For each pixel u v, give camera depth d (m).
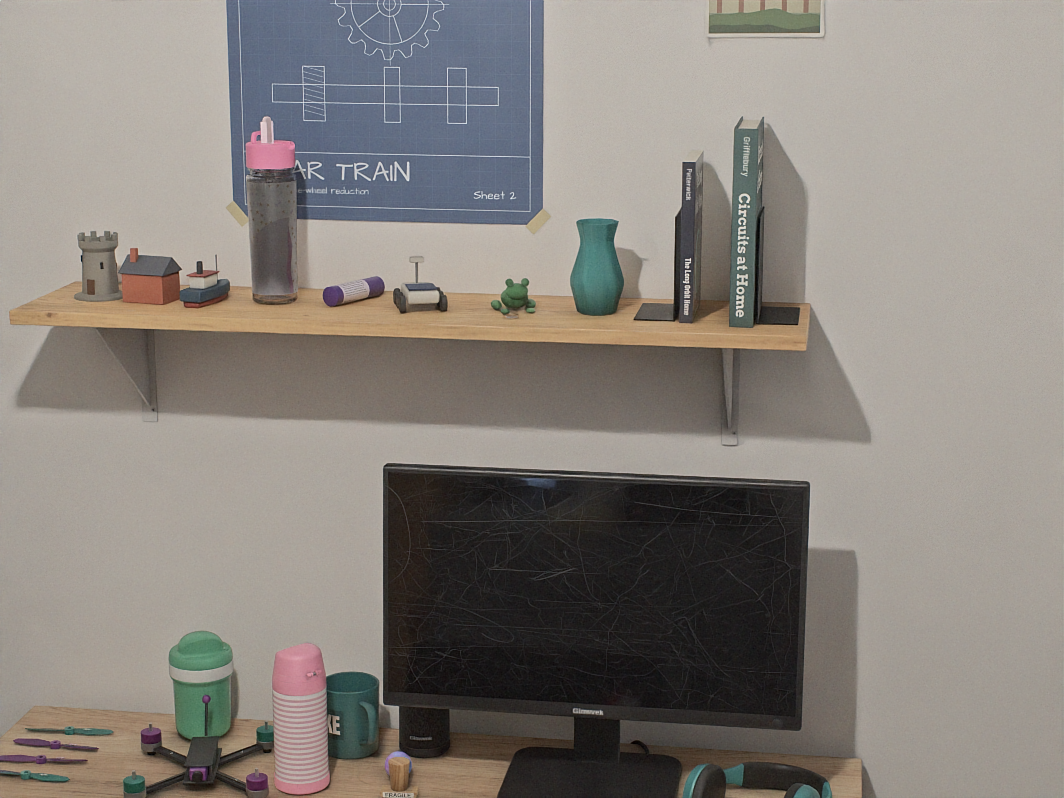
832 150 2.496
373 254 2.623
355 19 2.552
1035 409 2.532
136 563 2.783
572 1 2.504
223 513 2.744
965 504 2.575
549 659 2.510
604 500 2.464
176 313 2.471
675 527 2.455
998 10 2.425
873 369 2.553
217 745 2.631
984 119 2.458
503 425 2.650
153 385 2.712
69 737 2.728
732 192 2.349
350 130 2.587
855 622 2.636
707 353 2.583
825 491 2.601
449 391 2.651
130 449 2.744
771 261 2.541
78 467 2.763
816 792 2.408
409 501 2.505
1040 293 2.496
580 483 2.465
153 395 2.716
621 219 2.559
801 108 2.490
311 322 2.428
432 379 2.651
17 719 2.872
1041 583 2.583
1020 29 2.426
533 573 2.494
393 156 2.585
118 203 2.663
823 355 2.559
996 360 2.525
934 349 2.534
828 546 2.618
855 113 2.481
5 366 2.745
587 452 2.640
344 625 2.755
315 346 2.666
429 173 2.583
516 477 2.477
